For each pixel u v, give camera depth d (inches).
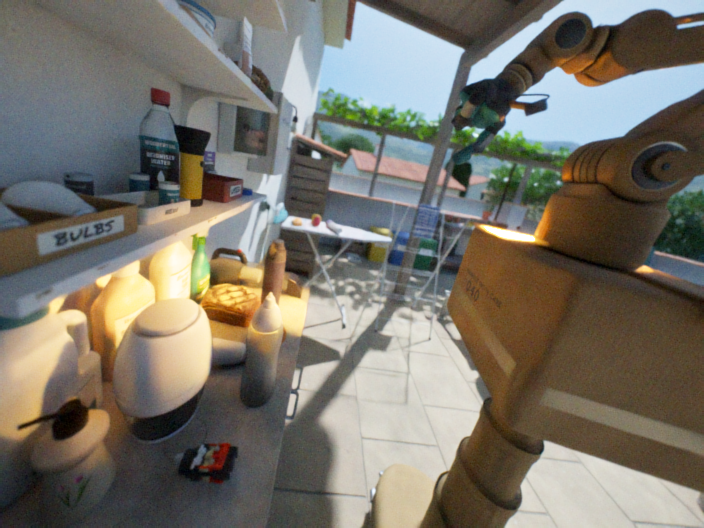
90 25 14.34
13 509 11.93
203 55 15.56
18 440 11.64
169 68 20.27
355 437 47.60
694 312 11.07
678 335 11.36
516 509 20.63
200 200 21.05
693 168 13.38
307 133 134.76
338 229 71.36
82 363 15.09
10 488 11.82
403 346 76.54
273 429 17.69
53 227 9.08
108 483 12.89
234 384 20.45
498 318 17.27
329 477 40.68
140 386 13.42
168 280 22.53
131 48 17.06
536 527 39.64
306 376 58.93
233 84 21.28
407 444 48.36
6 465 11.45
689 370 11.58
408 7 75.95
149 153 19.37
